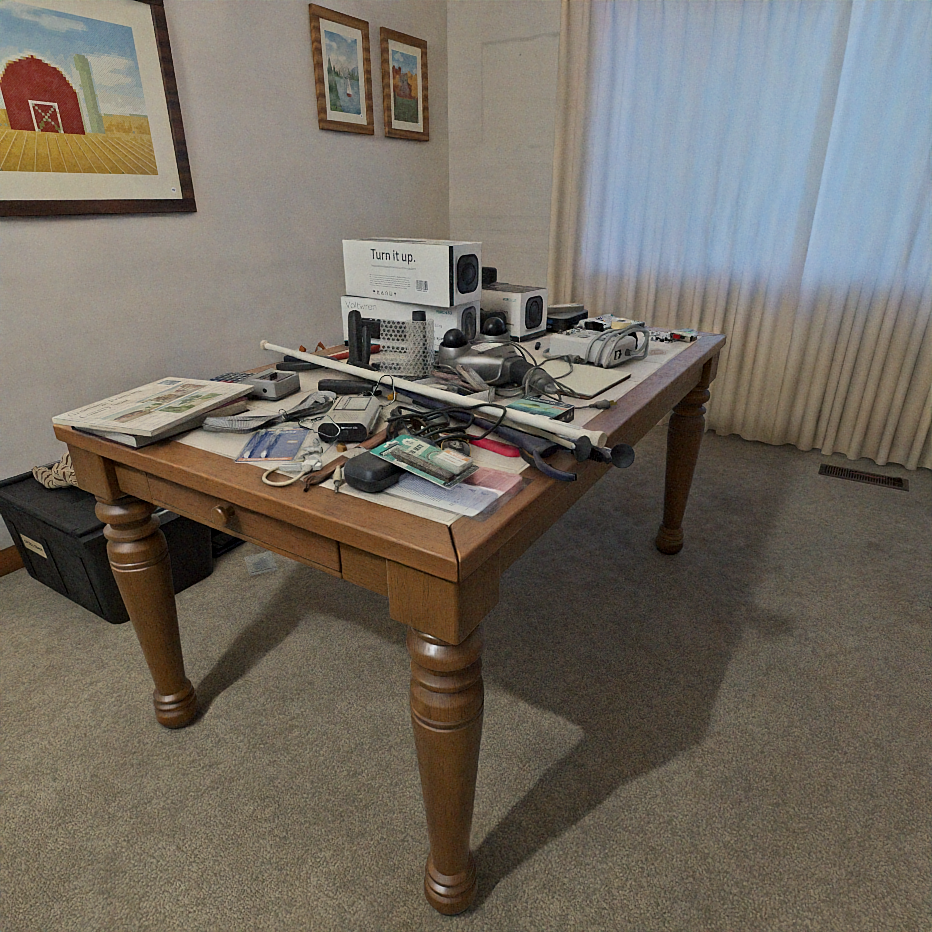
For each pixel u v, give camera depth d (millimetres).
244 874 1156
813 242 2711
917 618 1852
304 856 1187
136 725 1478
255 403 1285
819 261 2725
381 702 1548
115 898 1115
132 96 2075
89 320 2129
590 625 1823
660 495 2608
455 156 3603
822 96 2547
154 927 1071
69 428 1149
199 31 2240
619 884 1139
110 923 1076
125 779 1341
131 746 1421
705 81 2718
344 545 887
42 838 1220
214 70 2318
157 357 2365
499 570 861
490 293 1810
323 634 1787
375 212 3205
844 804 1287
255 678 1624
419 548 762
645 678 1624
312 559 935
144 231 2223
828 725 1479
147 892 1125
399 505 864
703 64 2695
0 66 1761
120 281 2189
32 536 1876
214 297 2518
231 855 1189
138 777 1347
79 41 1912
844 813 1268
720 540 2272
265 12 2444
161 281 2316
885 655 1704
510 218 3554
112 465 1165
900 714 1510
